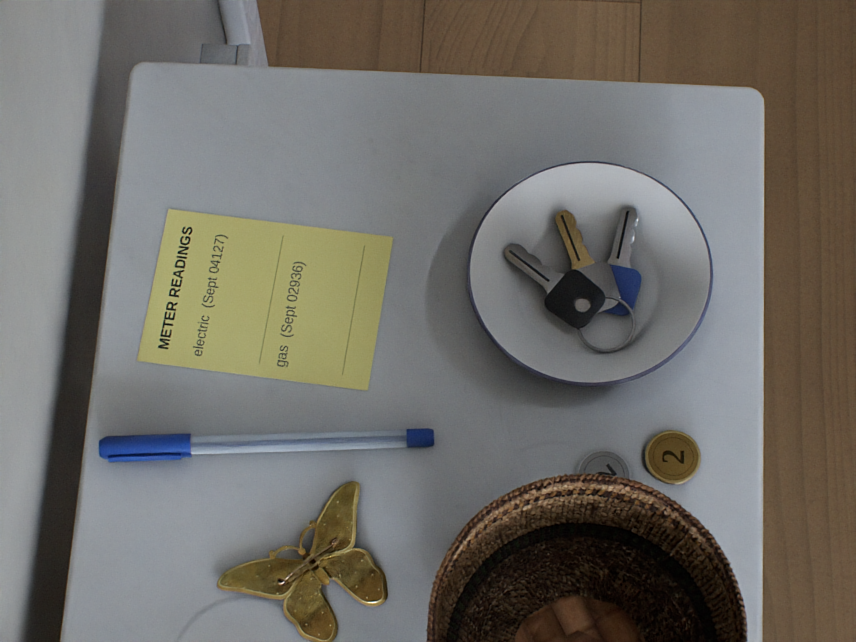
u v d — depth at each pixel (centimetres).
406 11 198.1
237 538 96.9
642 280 100.3
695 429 98.5
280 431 98.7
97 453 98.4
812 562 179.1
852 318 186.8
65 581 106.1
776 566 179.0
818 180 191.6
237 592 96.0
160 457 97.4
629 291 99.6
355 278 101.3
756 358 99.7
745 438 98.3
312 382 99.5
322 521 96.7
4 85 89.4
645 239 100.8
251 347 100.1
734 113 104.3
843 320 186.8
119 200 102.9
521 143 103.8
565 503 93.5
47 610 102.3
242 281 101.3
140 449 97.4
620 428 98.6
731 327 100.3
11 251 91.9
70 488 106.3
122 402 99.2
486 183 103.0
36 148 95.6
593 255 100.8
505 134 104.0
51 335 100.4
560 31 197.2
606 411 98.9
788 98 194.5
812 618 177.4
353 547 96.7
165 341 100.3
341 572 95.9
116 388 99.5
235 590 95.7
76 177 104.3
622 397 99.1
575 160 103.4
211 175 103.3
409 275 101.4
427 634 88.2
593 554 95.5
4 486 92.6
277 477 97.9
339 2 198.5
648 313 99.7
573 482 90.7
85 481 97.9
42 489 100.0
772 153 192.6
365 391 99.3
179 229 102.3
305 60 196.4
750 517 97.0
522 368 99.7
